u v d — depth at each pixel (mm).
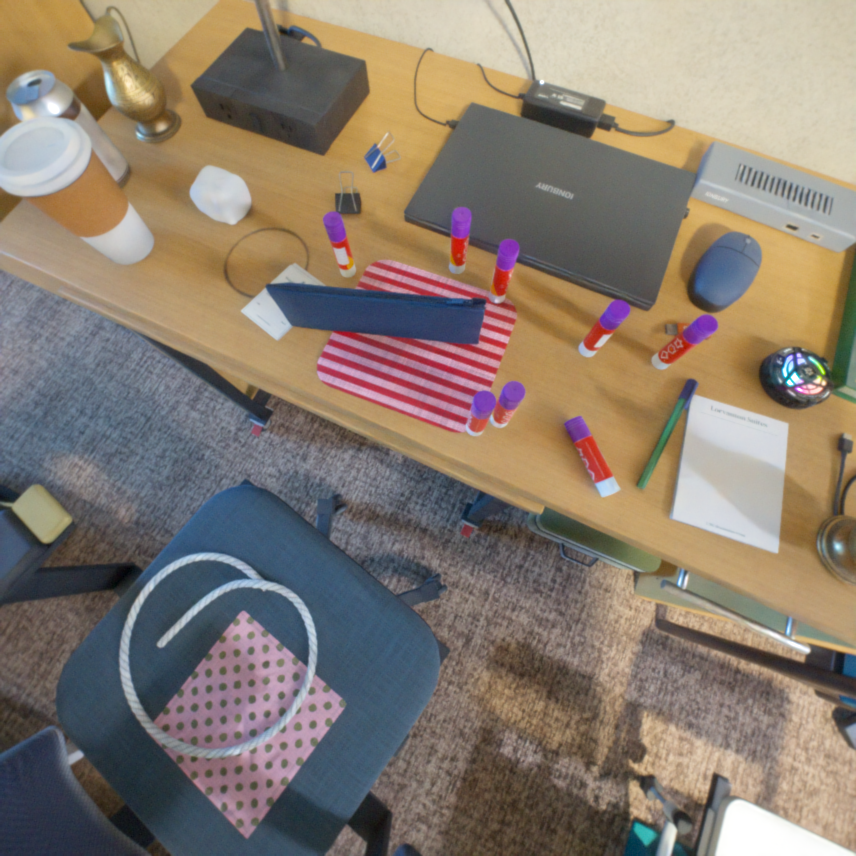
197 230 503
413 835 905
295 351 450
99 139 473
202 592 612
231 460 1179
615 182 493
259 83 516
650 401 426
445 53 614
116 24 461
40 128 379
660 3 460
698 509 387
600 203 483
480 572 1078
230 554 629
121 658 576
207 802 531
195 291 476
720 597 751
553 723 970
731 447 405
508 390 343
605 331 389
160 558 632
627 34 499
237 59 532
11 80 745
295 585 614
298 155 539
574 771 939
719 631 1024
